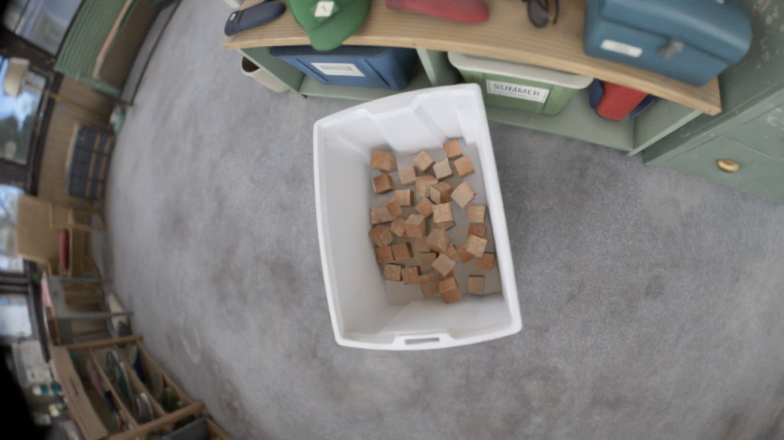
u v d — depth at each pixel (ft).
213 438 2.559
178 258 3.303
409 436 2.626
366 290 2.516
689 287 2.622
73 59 2.174
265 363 2.908
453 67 2.726
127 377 2.068
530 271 2.848
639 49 1.346
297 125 3.377
